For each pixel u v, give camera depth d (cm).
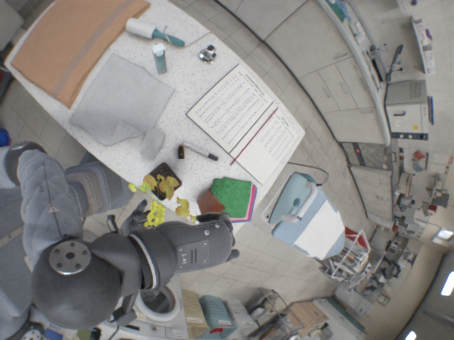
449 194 100.7
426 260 199.1
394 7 45.2
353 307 279.5
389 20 57.5
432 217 157.5
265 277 202.6
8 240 12.5
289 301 256.0
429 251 204.6
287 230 71.2
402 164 168.6
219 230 17.4
